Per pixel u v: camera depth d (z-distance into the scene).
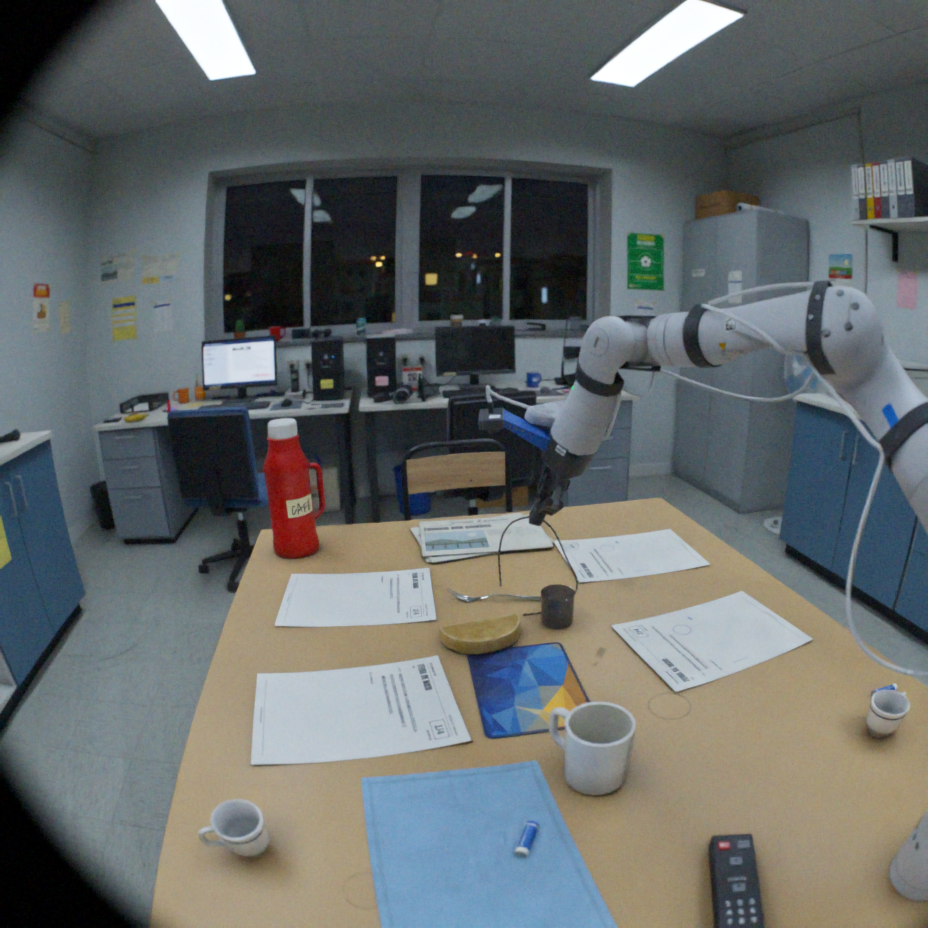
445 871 0.458
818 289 0.544
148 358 3.112
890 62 1.913
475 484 1.978
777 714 0.702
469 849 0.491
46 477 1.732
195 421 2.157
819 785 0.551
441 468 1.922
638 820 0.536
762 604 1.016
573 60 2.600
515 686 0.792
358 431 3.676
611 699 0.765
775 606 1.005
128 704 1.477
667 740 0.672
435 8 1.935
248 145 2.965
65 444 2.654
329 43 2.157
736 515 3.534
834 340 0.515
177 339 3.152
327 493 3.445
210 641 1.975
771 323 0.573
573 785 0.586
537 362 3.912
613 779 0.573
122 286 2.926
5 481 1.397
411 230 3.648
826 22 1.720
